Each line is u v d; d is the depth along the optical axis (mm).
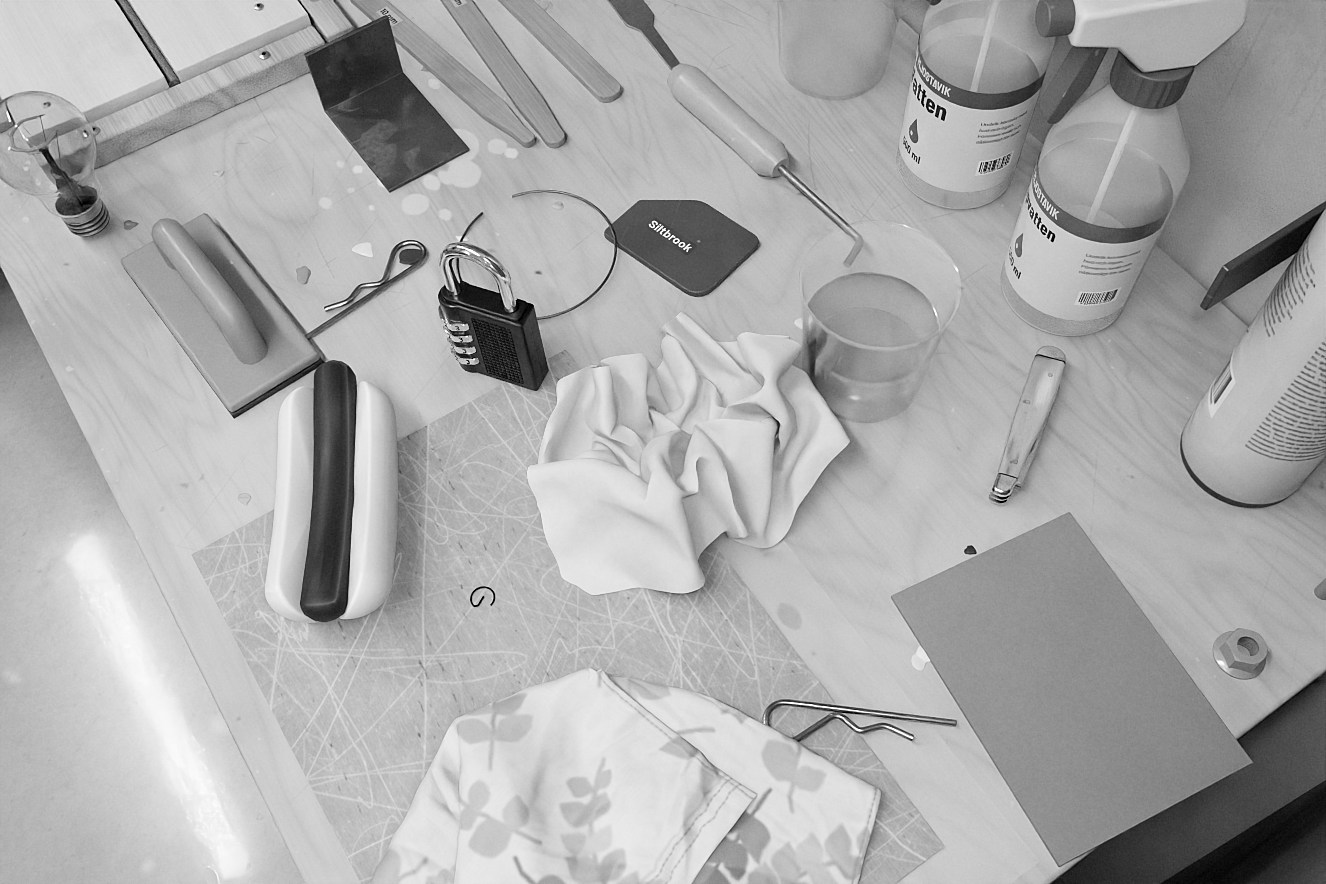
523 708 602
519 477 685
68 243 781
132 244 780
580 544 652
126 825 1491
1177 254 752
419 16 878
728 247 759
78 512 1709
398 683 627
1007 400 703
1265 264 572
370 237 777
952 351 721
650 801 578
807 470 661
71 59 827
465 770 578
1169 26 554
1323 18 588
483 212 785
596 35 864
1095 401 701
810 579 651
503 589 651
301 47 837
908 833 582
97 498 1720
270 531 673
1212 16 553
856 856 574
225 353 720
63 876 1462
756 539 657
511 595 650
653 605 644
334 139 820
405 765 606
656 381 682
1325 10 585
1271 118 642
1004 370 714
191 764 1526
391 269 764
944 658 624
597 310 743
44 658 1602
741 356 717
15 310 1890
